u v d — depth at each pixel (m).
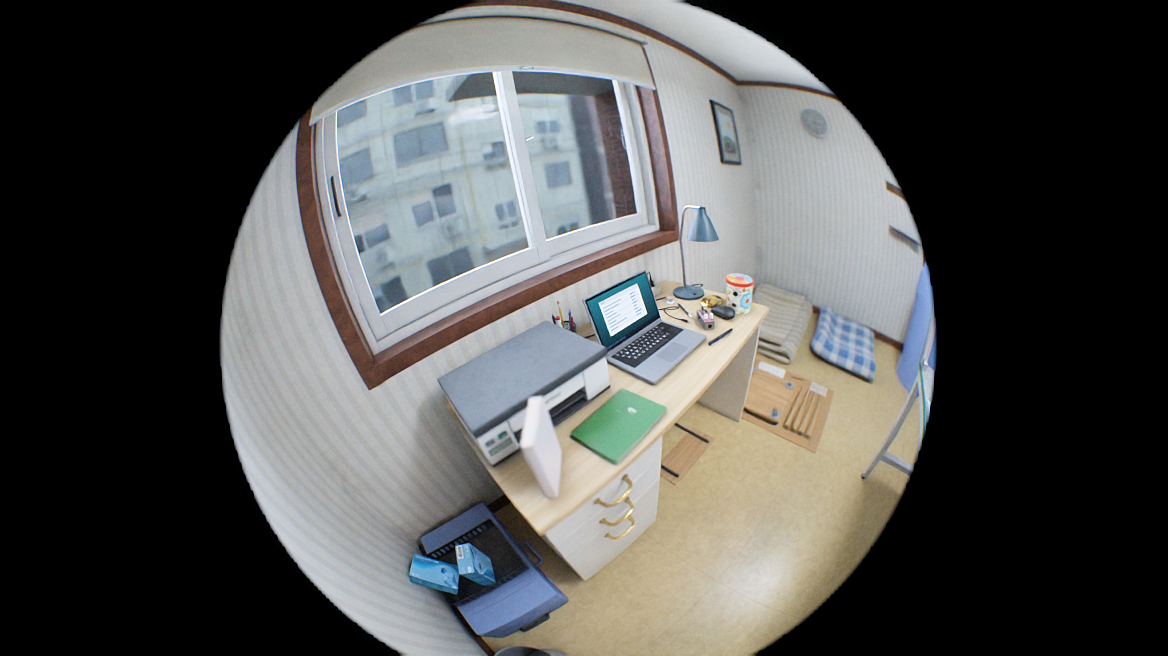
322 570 0.258
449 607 0.721
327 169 0.505
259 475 0.241
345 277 0.678
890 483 0.642
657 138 1.212
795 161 1.636
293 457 0.466
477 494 1.167
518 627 0.685
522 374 0.740
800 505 0.913
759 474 1.152
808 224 1.871
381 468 0.832
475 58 0.542
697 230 1.007
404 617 0.404
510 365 0.784
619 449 0.654
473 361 0.835
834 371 1.538
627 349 0.983
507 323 1.026
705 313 1.059
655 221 1.492
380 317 0.814
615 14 0.650
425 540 0.919
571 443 0.709
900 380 1.129
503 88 0.762
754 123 1.715
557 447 0.654
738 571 0.775
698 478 1.246
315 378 0.613
